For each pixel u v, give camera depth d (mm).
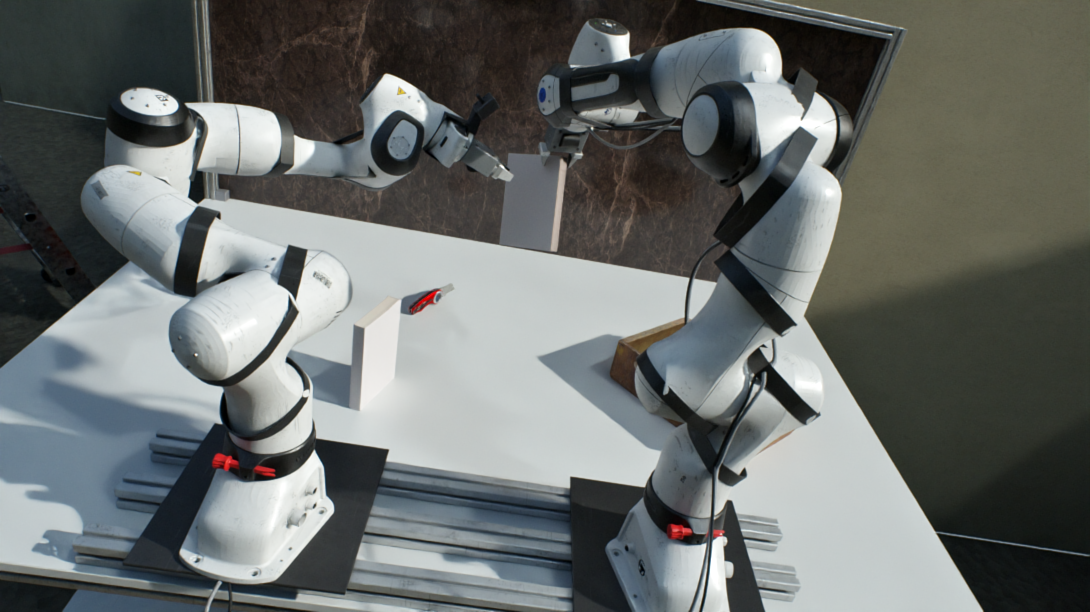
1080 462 2516
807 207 774
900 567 1244
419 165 1971
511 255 2045
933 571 1250
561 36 1791
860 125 1868
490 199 2018
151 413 1236
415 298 1738
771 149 796
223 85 1869
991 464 2530
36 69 4656
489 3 1755
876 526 1325
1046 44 1812
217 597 976
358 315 1626
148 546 955
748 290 821
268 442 938
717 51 867
